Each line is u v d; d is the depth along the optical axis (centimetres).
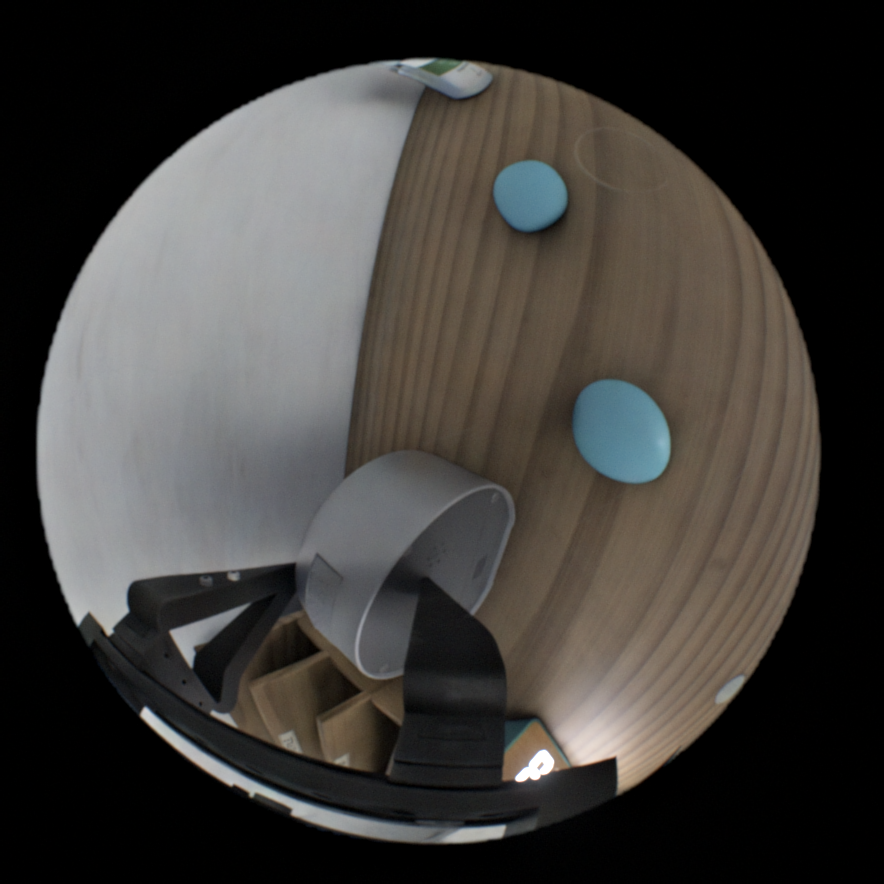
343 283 21.3
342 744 18.3
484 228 16.0
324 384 23.3
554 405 15.2
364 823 58.6
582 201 12.2
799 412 6.8
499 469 17.6
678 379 11.3
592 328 13.5
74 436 10.5
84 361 10.0
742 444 9.5
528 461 16.5
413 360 20.5
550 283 14.3
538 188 11.7
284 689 18.5
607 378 13.4
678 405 11.4
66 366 8.8
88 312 9.0
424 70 9.6
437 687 5.4
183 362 15.4
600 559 14.4
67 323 7.5
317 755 25.0
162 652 6.1
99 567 12.9
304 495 25.1
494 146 14.2
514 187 12.4
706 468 10.8
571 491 15.2
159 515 16.5
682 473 11.6
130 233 9.0
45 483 8.2
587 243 12.7
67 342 8.2
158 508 16.4
